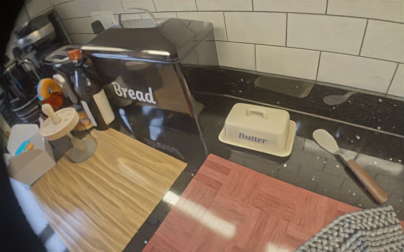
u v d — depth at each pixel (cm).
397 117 40.6
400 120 40.6
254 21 44.7
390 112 40.8
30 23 63.2
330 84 44.9
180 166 45.3
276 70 50.1
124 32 43.5
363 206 33.2
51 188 44.3
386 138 43.0
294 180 39.4
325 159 41.8
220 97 57.5
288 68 48.1
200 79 46.0
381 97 39.9
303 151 44.2
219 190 39.9
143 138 54.1
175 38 39.0
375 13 32.1
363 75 40.1
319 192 36.7
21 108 70.8
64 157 52.0
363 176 35.8
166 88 43.7
